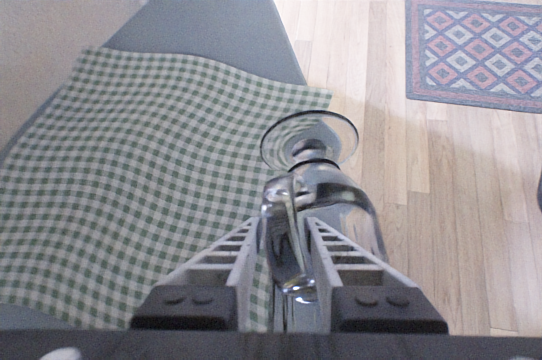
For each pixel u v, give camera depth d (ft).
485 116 4.436
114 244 1.008
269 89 1.204
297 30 5.187
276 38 1.301
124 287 0.957
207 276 0.283
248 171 1.081
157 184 1.079
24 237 1.029
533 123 4.363
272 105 1.176
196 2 1.400
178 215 1.034
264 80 1.220
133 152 1.129
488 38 4.933
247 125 1.150
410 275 3.696
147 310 0.214
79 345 0.169
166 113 1.185
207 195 1.056
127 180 1.089
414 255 3.778
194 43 1.311
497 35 4.948
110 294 0.951
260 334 0.175
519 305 3.530
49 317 0.936
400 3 5.308
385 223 3.936
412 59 4.845
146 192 1.069
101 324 0.920
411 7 5.246
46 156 1.138
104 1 1.926
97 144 1.148
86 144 1.150
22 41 1.417
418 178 4.137
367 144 4.354
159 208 1.046
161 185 1.077
